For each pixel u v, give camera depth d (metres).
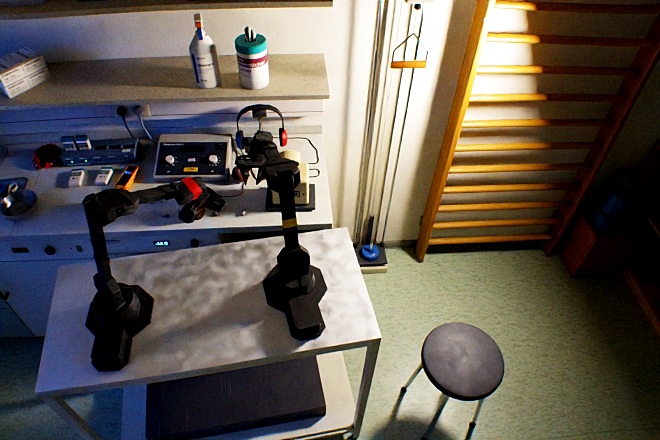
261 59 1.657
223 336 1.435
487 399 2.251
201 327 1.455
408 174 2.471
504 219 2.791
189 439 1.955
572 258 2.742
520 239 2.775
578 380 2.314
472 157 2.416
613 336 2.488
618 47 1.996
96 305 1.407
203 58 1.642
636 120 2.303
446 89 2.109
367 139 2.200
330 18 1.837
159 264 1.621
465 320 2.556
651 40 1.875
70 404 2.185
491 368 1.814
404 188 2.545
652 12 1.779
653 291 2.577
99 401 2.203
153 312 1.489
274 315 1.488
